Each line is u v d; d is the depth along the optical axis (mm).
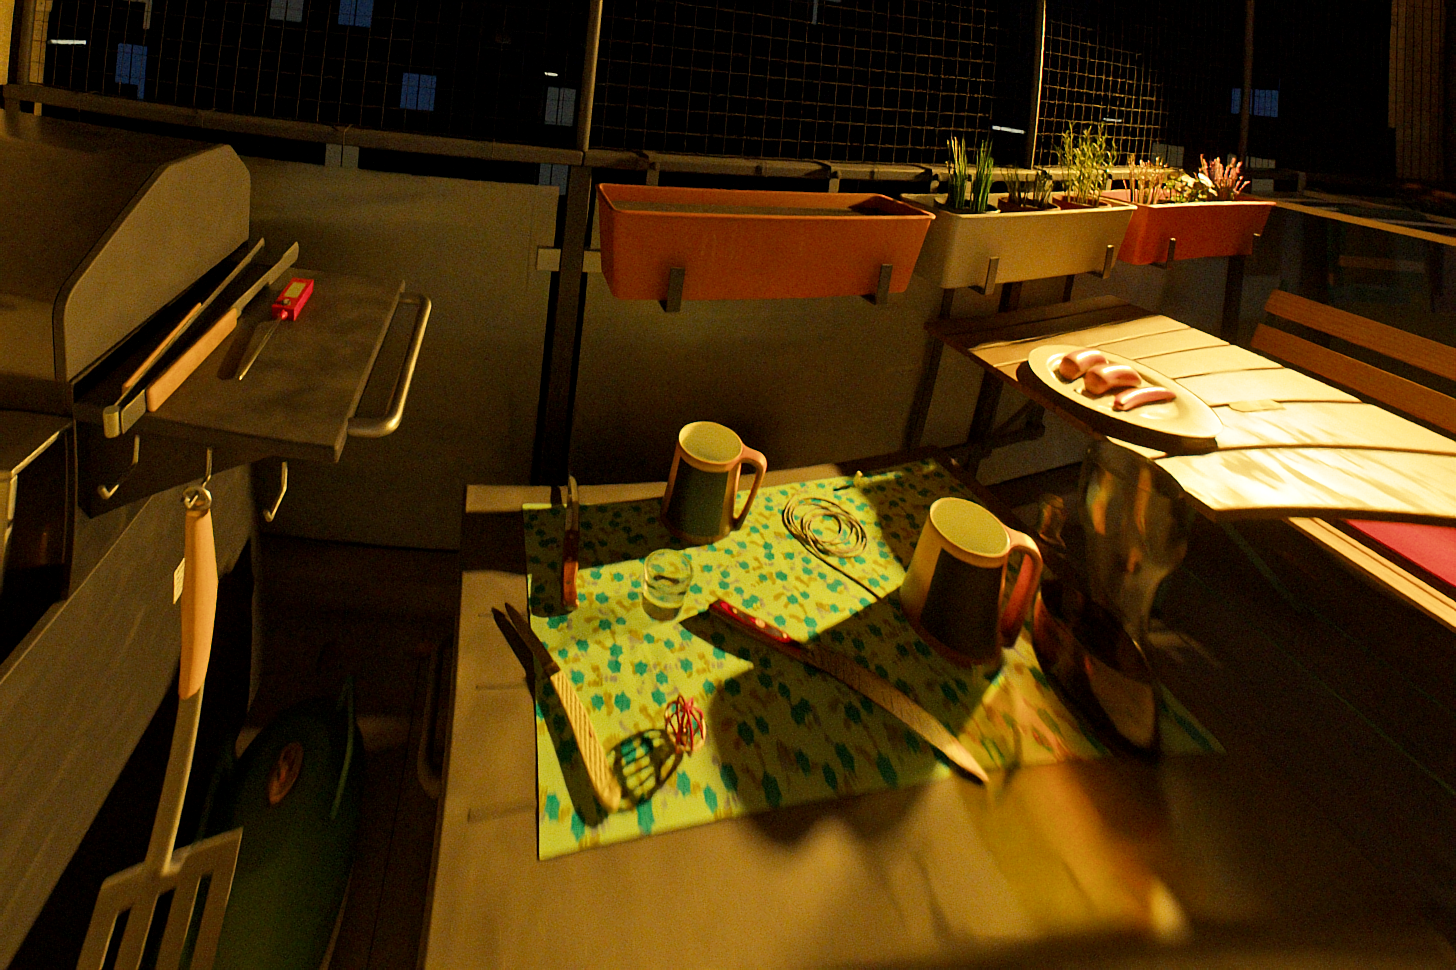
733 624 485
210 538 324
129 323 420
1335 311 943
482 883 308
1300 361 944
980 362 843
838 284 863
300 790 508
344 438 389
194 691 309
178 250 515
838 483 741
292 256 685
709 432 718
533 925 298
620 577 561
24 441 305
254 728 665
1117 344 853
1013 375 777
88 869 399
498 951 291
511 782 348
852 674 433
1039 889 341
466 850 318
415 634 836
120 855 431
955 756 383
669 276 815
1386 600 1070
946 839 348
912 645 464
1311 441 608
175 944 325
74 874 386
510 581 541
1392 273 1110
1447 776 838
